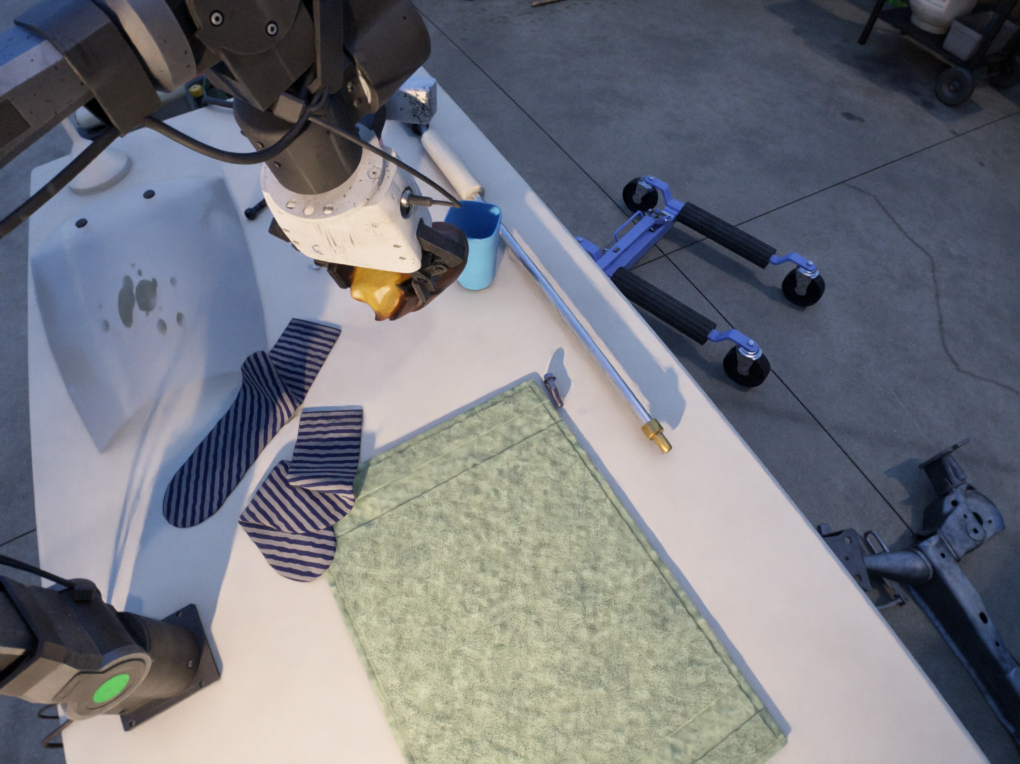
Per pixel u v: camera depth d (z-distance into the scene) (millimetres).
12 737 1010
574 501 540
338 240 364
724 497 545
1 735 1010
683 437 581
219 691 450
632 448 575
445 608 486
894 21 2389
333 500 538
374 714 443
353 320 666
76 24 164
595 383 617
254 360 584
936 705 436
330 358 637
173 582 499
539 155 2015
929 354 1535
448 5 2724
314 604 491
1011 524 1254
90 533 523
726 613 485
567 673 457
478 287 682
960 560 1117
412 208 357
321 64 239
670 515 536
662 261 1725
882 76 2411
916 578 1118
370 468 559
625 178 1945
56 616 324
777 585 498
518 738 431
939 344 1555
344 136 255
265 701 447
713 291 1658
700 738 428
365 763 424
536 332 656
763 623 480
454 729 434
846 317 1607
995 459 1351
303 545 515
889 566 1135
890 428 1405
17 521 1267
